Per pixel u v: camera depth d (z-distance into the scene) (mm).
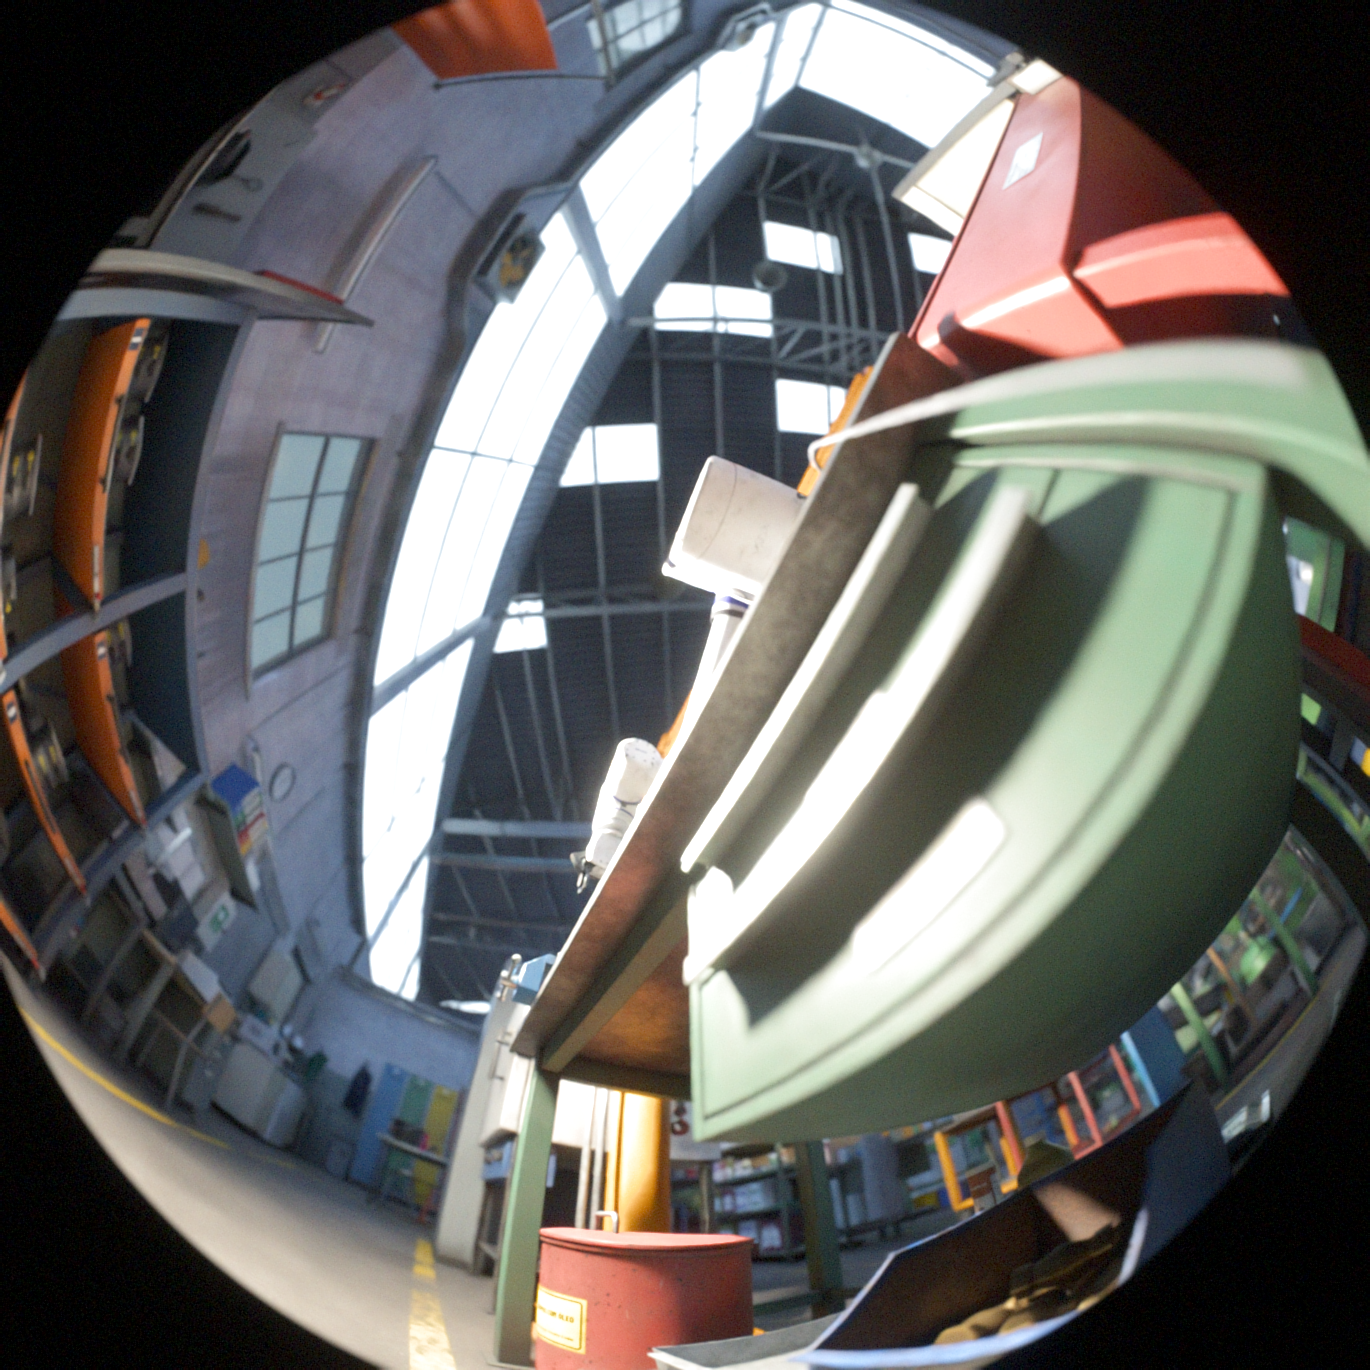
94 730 551
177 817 1398
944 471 299
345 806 3976
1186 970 250
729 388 7741
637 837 527
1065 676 151
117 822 677
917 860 198
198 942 1520
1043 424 182
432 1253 671
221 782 1776
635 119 1597
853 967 203
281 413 1340
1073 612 154
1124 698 117
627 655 9628
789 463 8556
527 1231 383
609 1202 641
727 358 7317
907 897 192
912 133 2689
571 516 8271
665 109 1771
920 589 289
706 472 515
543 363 4281
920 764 229
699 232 5784
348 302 1157
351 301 1169
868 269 6571
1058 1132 5779
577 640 9254
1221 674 77
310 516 2065
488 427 4008
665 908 514
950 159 361
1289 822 156
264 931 2523
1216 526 75
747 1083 221
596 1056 816
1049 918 117
